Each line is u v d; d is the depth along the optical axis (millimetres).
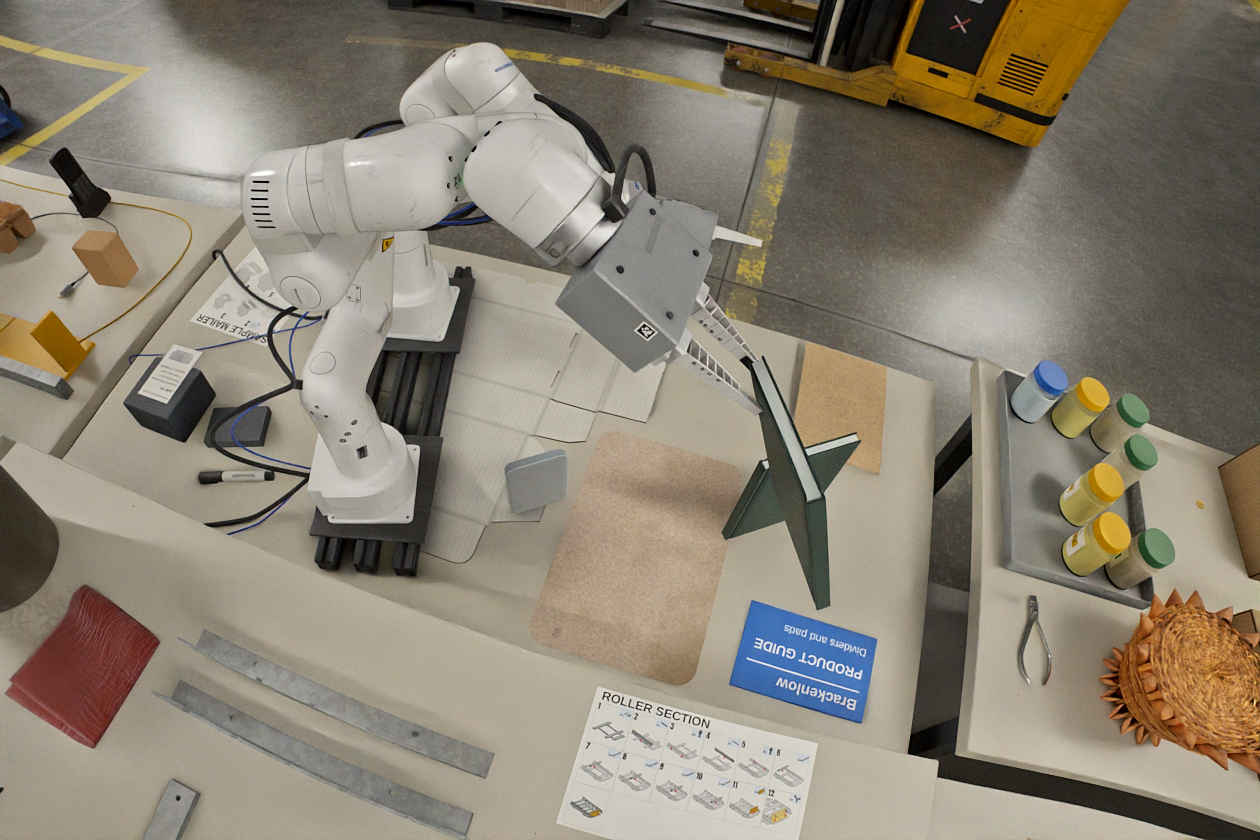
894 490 1067
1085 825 791
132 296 1194
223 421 746
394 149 457
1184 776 739
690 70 3310
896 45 3103
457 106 732
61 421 1027
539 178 448
